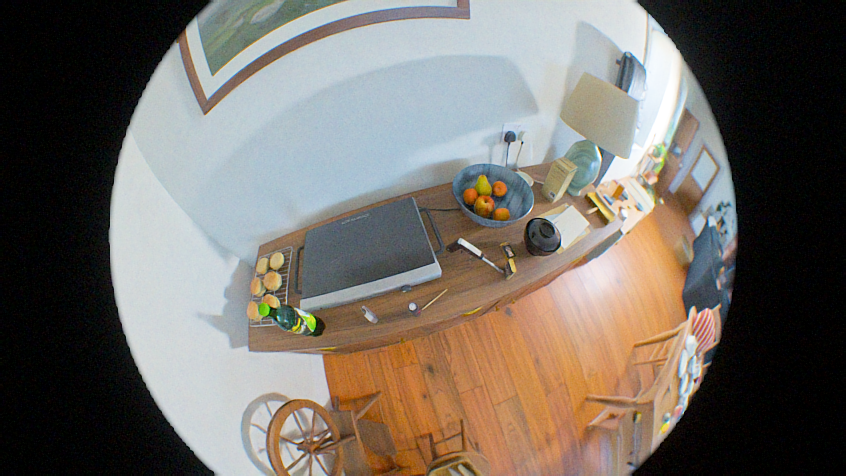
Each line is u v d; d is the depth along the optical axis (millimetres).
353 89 376
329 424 542
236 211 497
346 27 222
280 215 612
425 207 607
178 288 249
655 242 1219
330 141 475
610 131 309
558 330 1062
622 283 1112
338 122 438
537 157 768
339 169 564
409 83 406
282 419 326
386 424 792
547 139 682
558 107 539
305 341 429
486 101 497
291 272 564
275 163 449
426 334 1027
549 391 817
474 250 486
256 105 285
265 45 167
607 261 1274
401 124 507
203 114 187
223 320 454
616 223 540
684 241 879
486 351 1081
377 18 224
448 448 693
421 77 399
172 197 252
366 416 862
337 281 479
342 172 577
